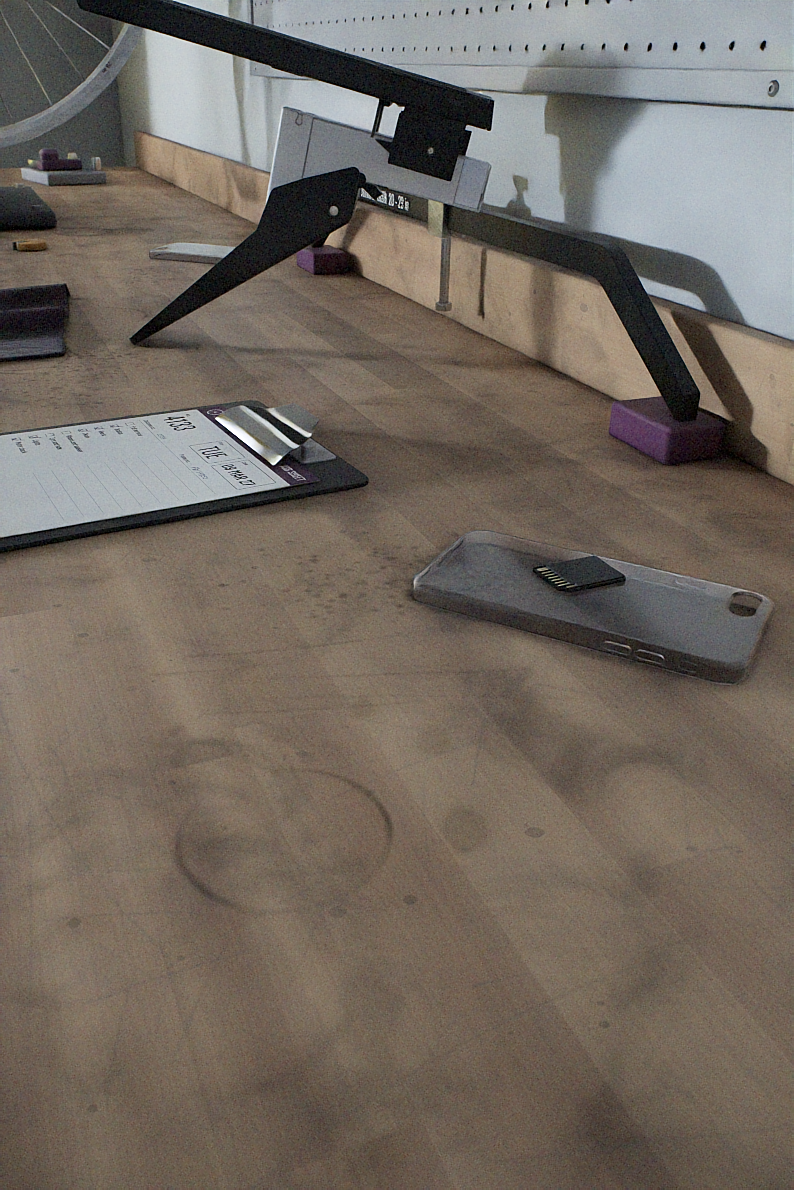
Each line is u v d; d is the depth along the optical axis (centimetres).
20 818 30.1
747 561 46.9
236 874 28.2
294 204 74.4
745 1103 22.2
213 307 93.3
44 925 26.4
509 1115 21.8
